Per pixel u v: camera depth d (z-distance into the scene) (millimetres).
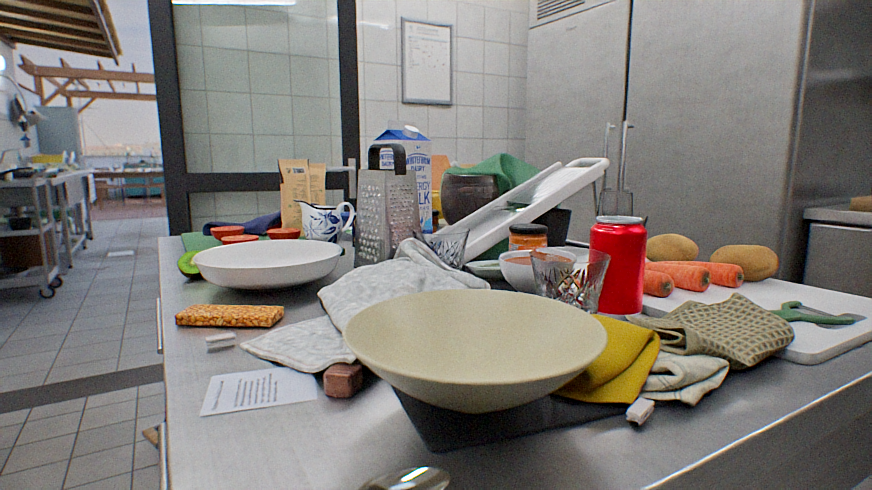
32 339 2956
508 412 377
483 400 302
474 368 419
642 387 401
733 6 1872
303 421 372
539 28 2793
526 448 338
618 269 574
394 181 792
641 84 2249
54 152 7314
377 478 294
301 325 558
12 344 2878
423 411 379
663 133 2173
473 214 974
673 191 2155
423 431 351
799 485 512
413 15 2786
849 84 1915
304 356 473
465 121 3059
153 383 2385
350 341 356
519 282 642
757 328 481
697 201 2063
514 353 424
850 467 578
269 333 538
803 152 1812
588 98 2526
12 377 2451
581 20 2522
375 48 2702
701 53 1995
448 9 2890
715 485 335
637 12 2235
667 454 331
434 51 2876
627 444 342
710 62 1966
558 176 1018
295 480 305
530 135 2937
